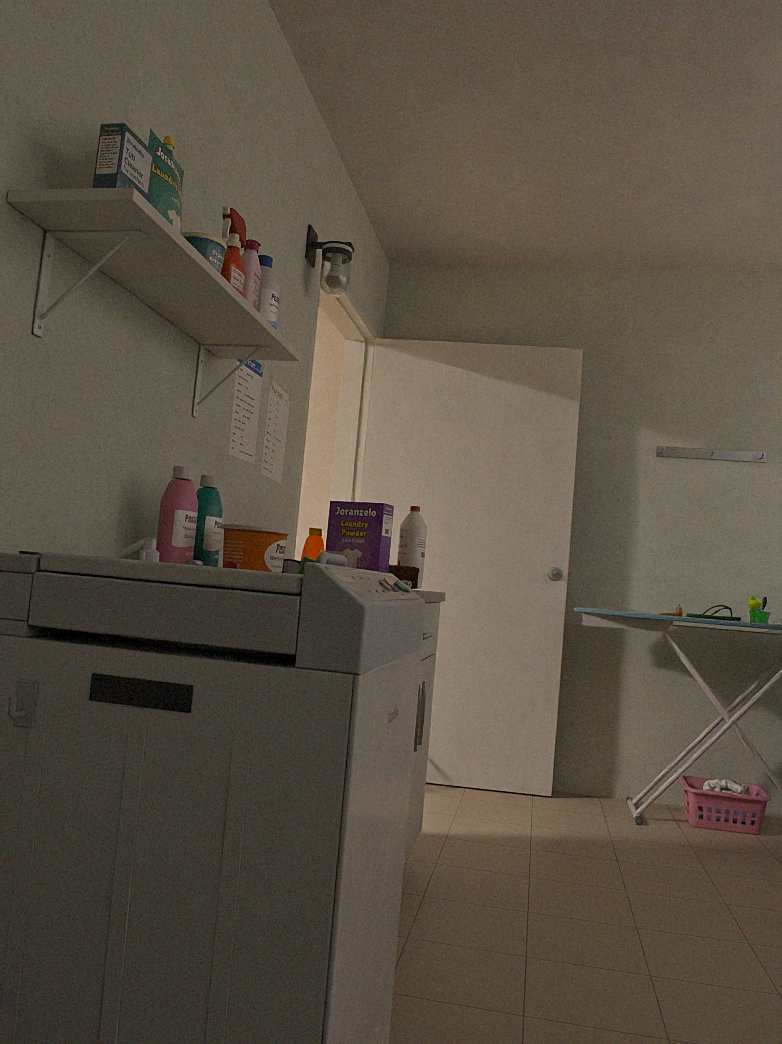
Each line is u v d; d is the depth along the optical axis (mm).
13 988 1041
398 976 1881
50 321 1432
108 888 1031
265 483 2598
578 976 1953
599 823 3332
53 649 1073
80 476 1562
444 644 3798
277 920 989
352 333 3926
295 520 2938
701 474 3840
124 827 1033
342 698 999
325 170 2986
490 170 3168
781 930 2330
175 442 1952
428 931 2146
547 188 3269
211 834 1013
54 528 1490
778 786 3400
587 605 3881
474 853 2822
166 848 1022
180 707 1032
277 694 1014
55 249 1429
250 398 2414
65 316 1475
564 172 3131
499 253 3951
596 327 3989
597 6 2217
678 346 3911
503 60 2490
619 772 3788
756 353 3843
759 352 3841
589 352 3985
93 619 1067
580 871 2722
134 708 1046
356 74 2627
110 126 1352
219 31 2012
